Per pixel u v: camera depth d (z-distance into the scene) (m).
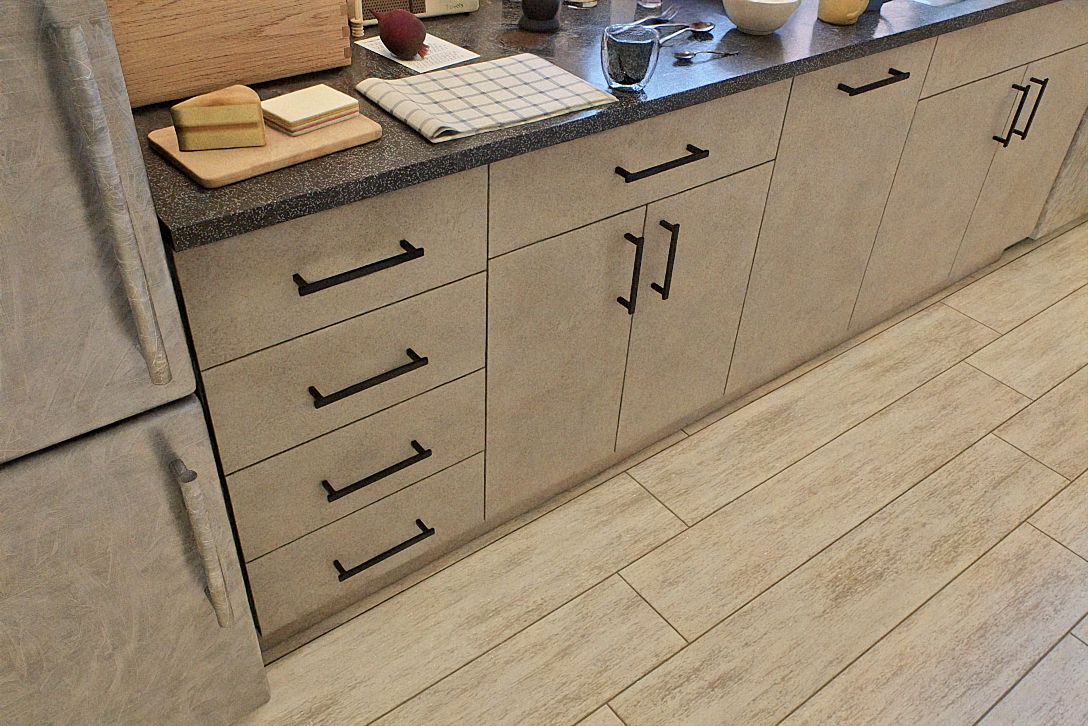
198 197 1.082
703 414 2.184
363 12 1.564
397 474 1.510
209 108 1.116
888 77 1.810
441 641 1.665
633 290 1.586
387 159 1.186
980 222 2.464
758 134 1.641
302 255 1.172
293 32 1.340
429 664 1.626
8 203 0.853
